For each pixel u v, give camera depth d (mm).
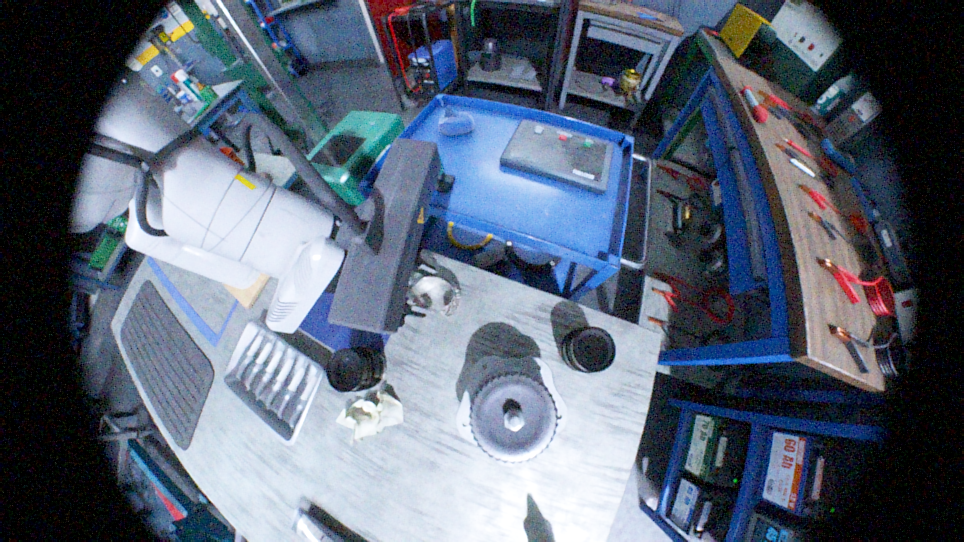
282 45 2103
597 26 1167
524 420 207
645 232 431
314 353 312
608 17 1090
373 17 1174
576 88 1680
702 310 982
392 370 303
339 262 138
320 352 313
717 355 491
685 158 1369
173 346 309
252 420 271
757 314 894
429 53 1392
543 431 202
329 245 132
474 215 463
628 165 487
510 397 216
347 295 102
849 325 267
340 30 1981
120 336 313
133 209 146
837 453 317
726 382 851
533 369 262
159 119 64
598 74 1792
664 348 929
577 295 566
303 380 294
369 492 243
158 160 64
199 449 245
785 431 451
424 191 130
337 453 261
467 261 819
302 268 126
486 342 315
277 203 132
